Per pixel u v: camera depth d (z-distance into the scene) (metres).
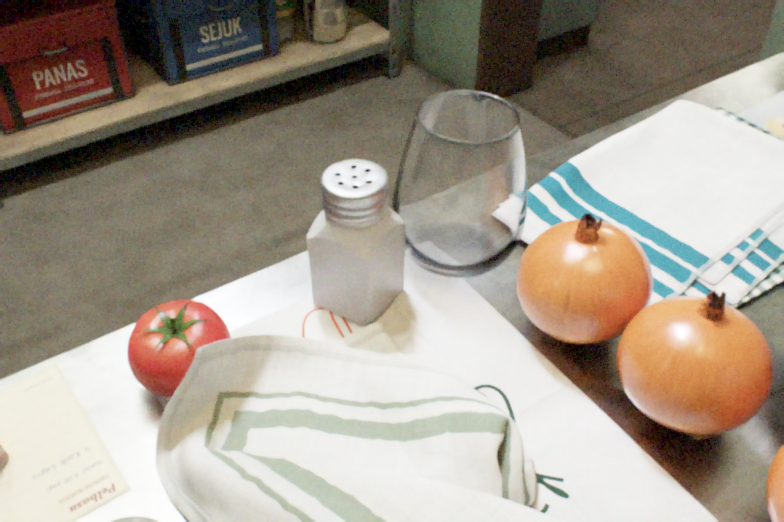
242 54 2.260
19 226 1.925
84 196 2.021
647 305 0.442
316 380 0.441
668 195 0.571
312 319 0.490
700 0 3.008
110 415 0.434
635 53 2.650
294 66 2.274
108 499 0.393
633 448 0.415
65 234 1.900
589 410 0.435
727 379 0.373
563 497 0.393
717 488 0.397
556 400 0.441
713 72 2.546
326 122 2.299
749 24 2.840
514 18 2.241
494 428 0.383
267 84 2.253
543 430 0.425
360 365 0.449
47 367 0.461
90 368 0.460
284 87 2.464
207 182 2.067
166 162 2.140
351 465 0.401
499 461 0.385
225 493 0.370
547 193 0.568
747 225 0.544
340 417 0.425
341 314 0.489
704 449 0.415
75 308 1.702
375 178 0.442
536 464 0.408
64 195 2.025
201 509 0.376
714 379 0.373
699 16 2.891
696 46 2.695
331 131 2.261
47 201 2.005
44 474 0.404
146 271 1.795
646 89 2.455
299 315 0.493
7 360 1.585
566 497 0.393
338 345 0.456
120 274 1.788
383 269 0.469
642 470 0.405
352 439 0.415
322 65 2.328
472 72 2.342
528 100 2.399
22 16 1.877
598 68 2.564
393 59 2.470
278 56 2.324
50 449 0.416
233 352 0.426
